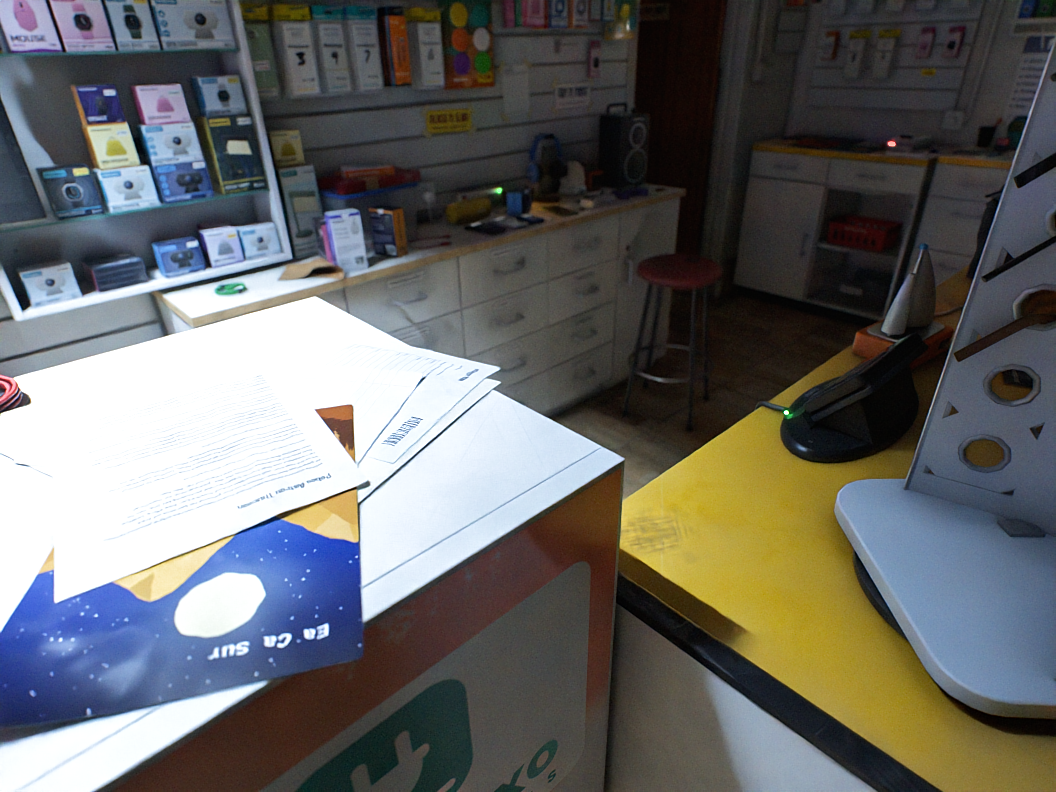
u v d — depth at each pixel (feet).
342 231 5.640
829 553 1.589
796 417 2.051
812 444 1.955
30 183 4.396
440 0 6.572
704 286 7.720
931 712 1.208
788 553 1.593
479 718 1.173
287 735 0.851
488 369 1.575
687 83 11.464
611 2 7.930
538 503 1.096
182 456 1.234
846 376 1.954
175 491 1.136
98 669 0.814
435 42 6.550
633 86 9.092
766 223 11.858
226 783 0.807
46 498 1.144
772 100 11.839
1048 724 1.182
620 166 8.665
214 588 0.933
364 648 0.895
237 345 1.717
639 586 1.467
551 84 8.076
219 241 5.590
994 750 1.141
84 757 0.717
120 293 5.151
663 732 1.498
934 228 9.857
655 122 12.217
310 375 1.530
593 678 1.453
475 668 1.106
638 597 1.435
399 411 1.374
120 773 0.701
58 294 4.918
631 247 8.465
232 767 0.805
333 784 0.952
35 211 4.468
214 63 5.516
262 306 5.260
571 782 1.578
